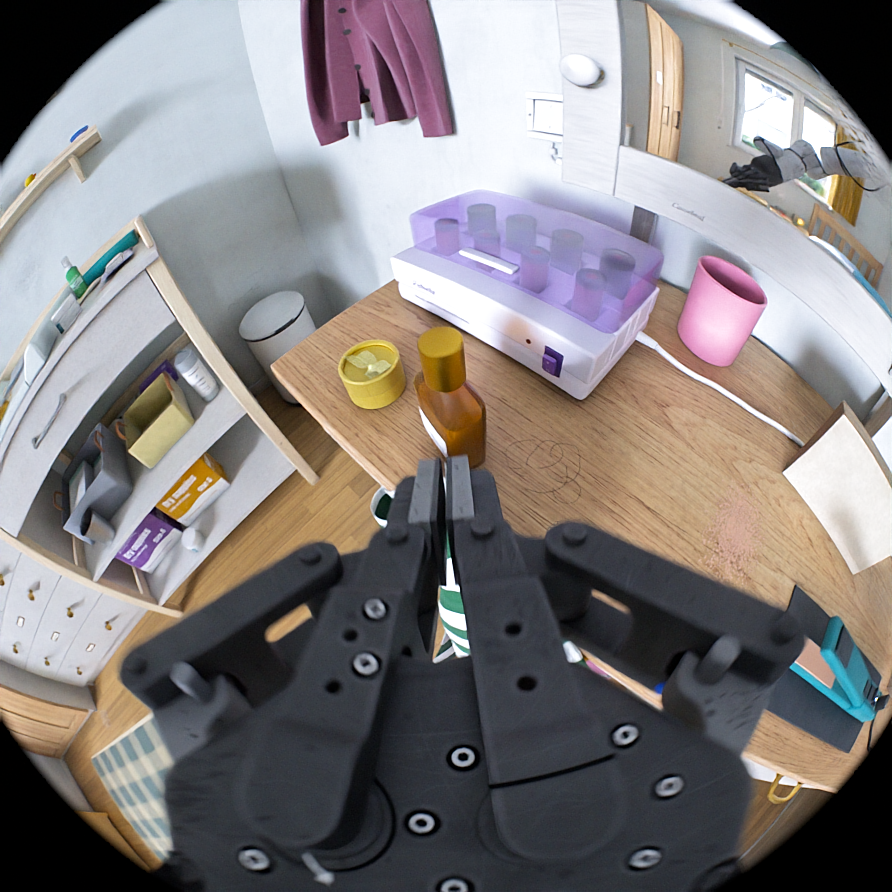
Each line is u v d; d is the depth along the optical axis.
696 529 0.217
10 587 0.262
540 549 0.071
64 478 0.580
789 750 0.074
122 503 0.644
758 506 0.215
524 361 0.303
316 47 0.292
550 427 0.280
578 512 0.240
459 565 0.062
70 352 0.329
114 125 0.254
